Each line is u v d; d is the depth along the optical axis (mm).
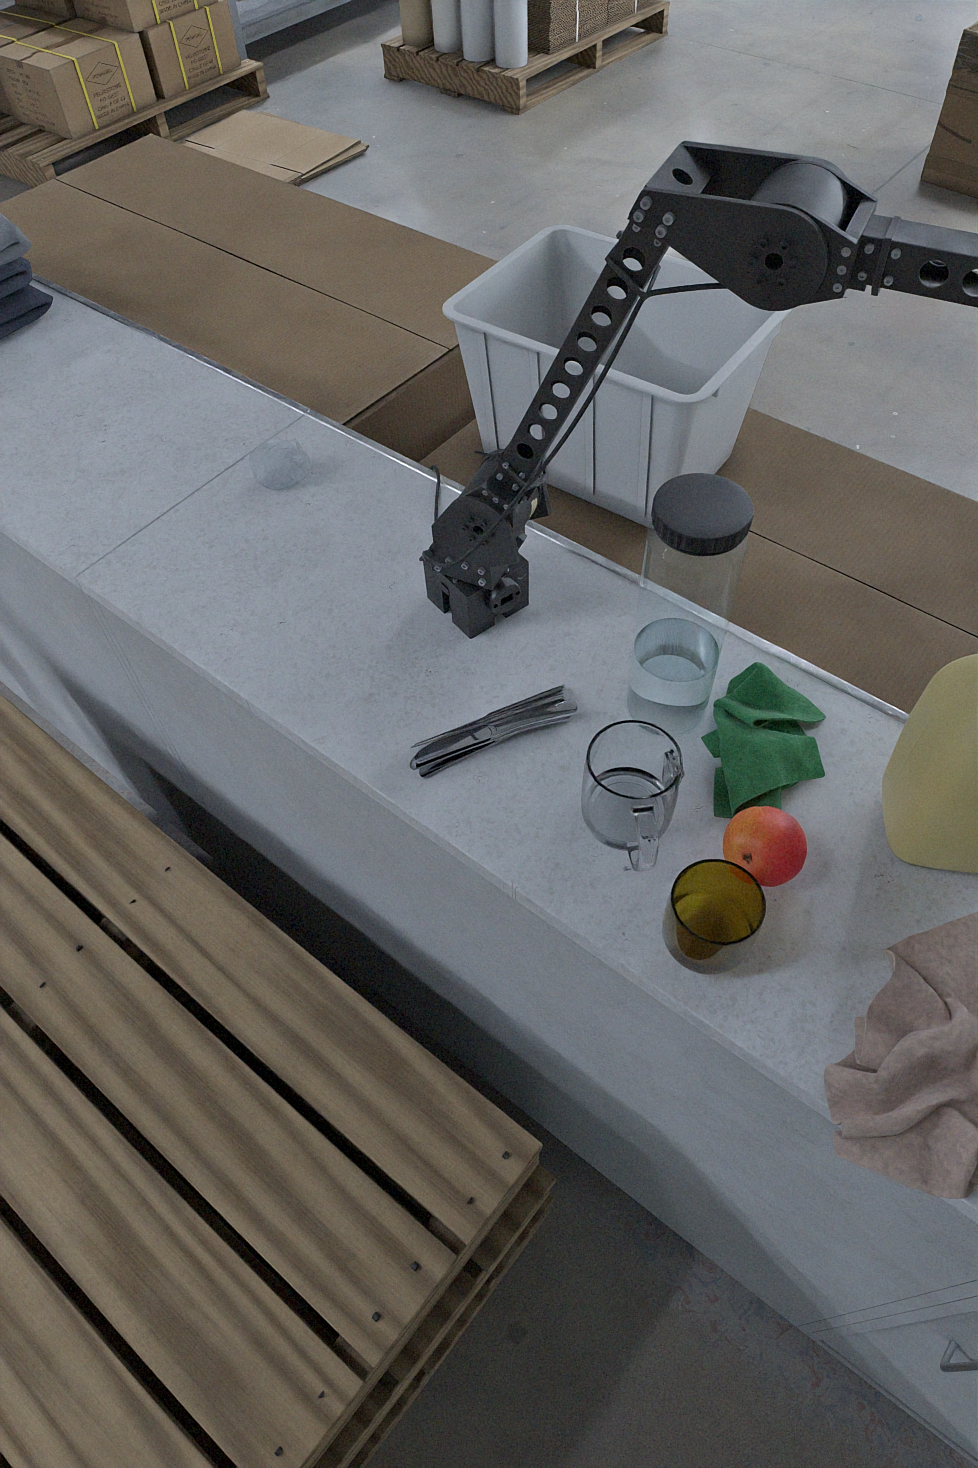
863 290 623
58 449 1273
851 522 1350
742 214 589
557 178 3612
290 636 1057
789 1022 785
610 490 1339
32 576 1279
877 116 3882
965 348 2868
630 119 3917
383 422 1438
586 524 1364
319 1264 965
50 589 1261
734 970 814
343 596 1090
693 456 1259
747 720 922
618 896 858
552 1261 1475
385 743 967
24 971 1164
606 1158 1390
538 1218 1301
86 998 1141
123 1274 963
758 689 962
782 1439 1325
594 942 834
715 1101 916
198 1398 897
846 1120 712
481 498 900
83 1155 1034
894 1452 1308
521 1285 1457
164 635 1065
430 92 4161
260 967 1158
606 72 4233
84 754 2084
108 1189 1013
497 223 3414
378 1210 993
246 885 1799
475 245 3324
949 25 4516
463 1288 1050
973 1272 790
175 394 1336
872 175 3561
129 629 1138
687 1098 965
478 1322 1429
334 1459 959
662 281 1338
